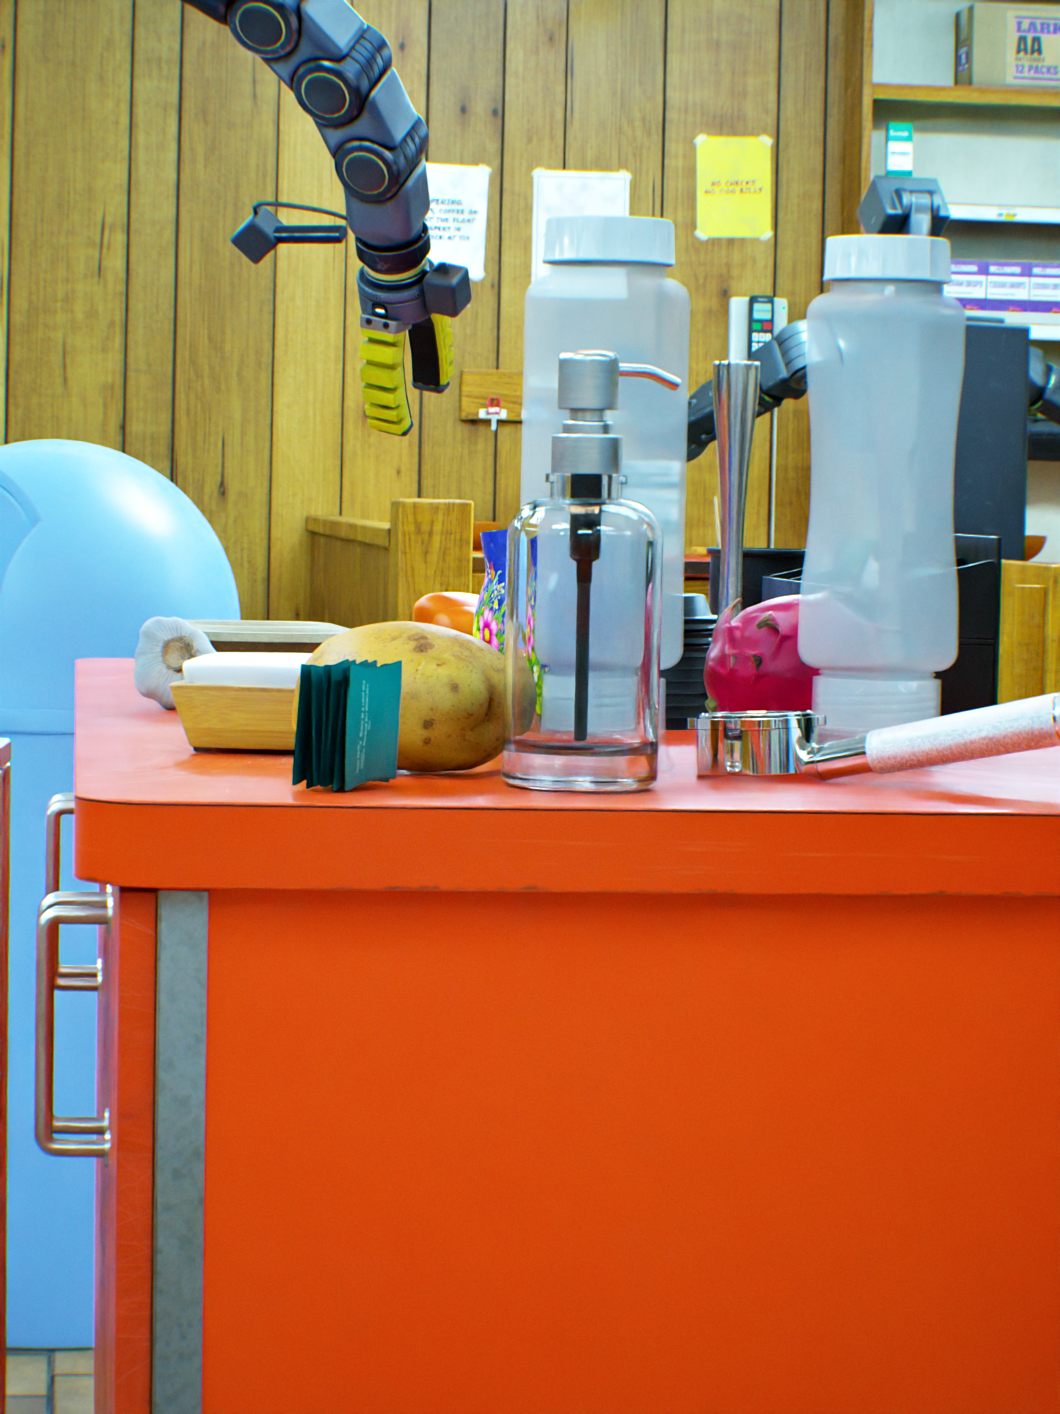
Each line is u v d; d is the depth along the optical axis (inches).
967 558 99.46
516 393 280.91
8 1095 172.45
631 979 69.98
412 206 90.09
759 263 283.13
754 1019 70.30
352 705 70.65
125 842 68.14
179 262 278.17
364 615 227.23
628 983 69.98
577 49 280.60
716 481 283.74
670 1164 70.28
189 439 279.04
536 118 280.56
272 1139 69.39
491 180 280.45
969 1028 70.78
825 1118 70.57
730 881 69.29
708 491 283.71
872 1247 70.82
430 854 68.62
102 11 276.41
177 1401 69.43
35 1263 172.91
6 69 275.86
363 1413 69.90
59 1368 169.66
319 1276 69.65
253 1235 69.46
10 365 277.20
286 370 279.56
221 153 278.04
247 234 92.46
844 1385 70.92
